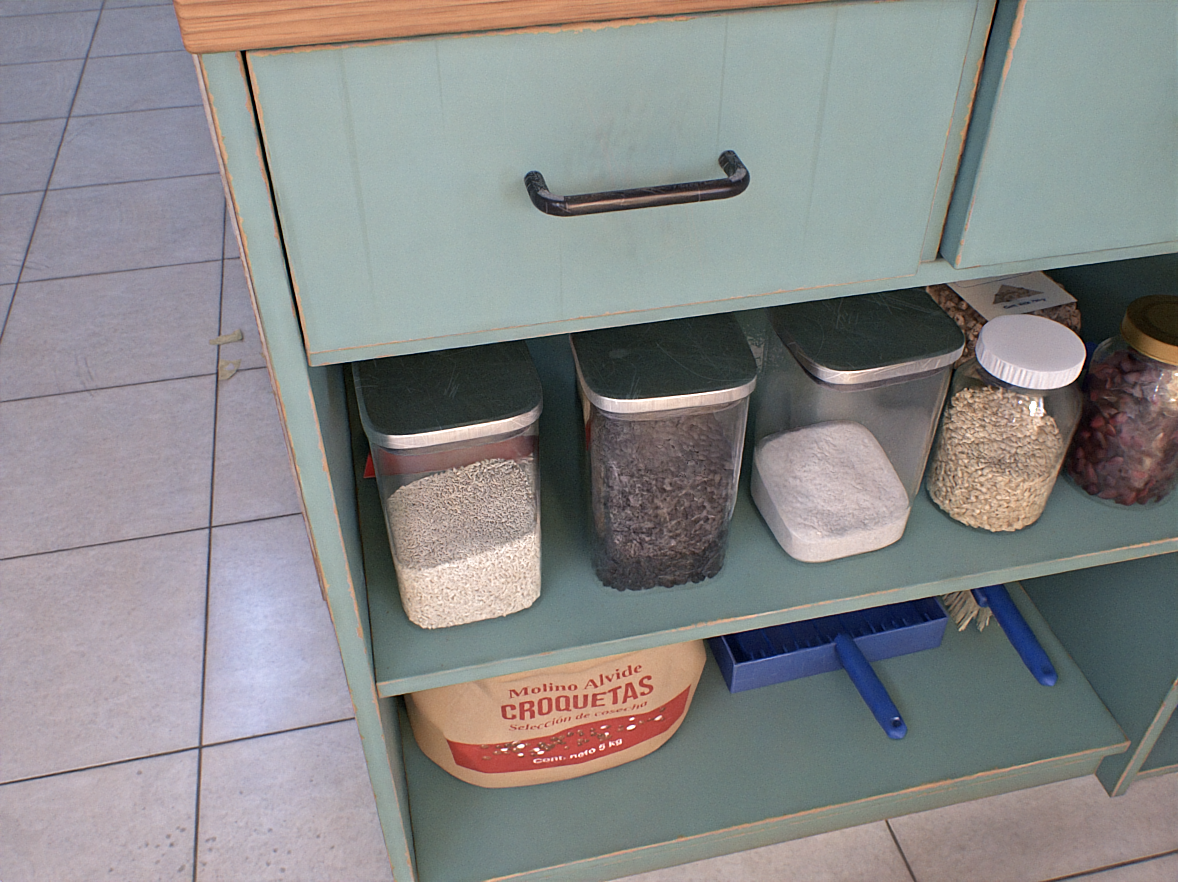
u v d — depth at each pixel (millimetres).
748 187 569
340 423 847
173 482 1535
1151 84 585
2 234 2054
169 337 1801
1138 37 565
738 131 547
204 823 1140
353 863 1106
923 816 1145
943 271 659
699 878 1094
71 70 2645
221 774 1183
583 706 982
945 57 547
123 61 2687
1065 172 609
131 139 2359
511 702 960
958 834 1130
